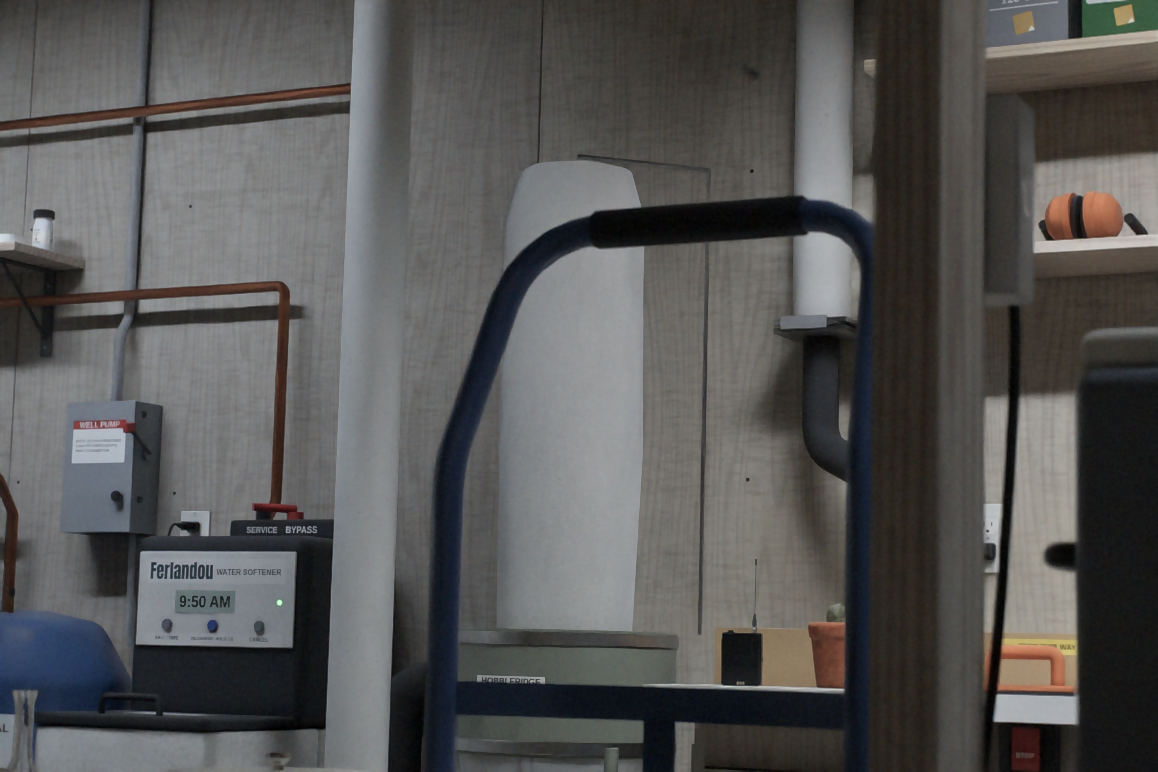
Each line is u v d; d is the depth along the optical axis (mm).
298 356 4245
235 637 3862
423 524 4074
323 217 4259
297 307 4260
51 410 4498
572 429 3505
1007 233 1229
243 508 4257
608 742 3395
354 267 3615
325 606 3871
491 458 4027
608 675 3407
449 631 1677
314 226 4266
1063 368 3576
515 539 3524
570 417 3507
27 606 4462
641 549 3871
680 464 3858
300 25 4341
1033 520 3567
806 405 3658
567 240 1770
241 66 4393
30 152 4609
